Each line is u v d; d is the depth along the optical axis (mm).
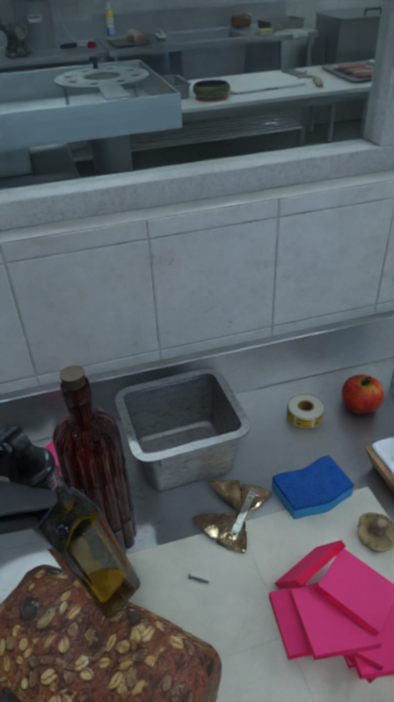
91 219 781
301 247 875
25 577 615
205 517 784
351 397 919
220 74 4249
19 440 382
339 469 818
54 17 4195
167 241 802
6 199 747
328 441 899
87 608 570
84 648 534
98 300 826
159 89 1031
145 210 798
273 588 704
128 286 827
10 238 743
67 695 507
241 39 4061
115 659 526
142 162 4684
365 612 607
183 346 923
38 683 518
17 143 885
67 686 512
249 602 691
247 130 4608
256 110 2670
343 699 601
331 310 970
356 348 1017
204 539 765
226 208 798
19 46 3800
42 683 517
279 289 911
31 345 838
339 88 2749
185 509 806
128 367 912
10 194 761
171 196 803
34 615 567
